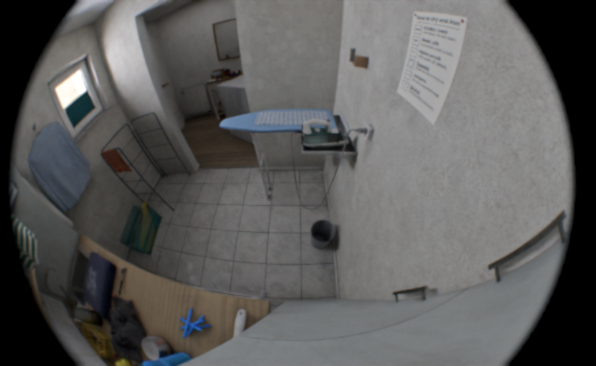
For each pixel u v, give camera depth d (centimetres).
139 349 17.9
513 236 7.2
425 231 32.6
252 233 146.9
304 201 168.5
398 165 47.1
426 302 19.3
